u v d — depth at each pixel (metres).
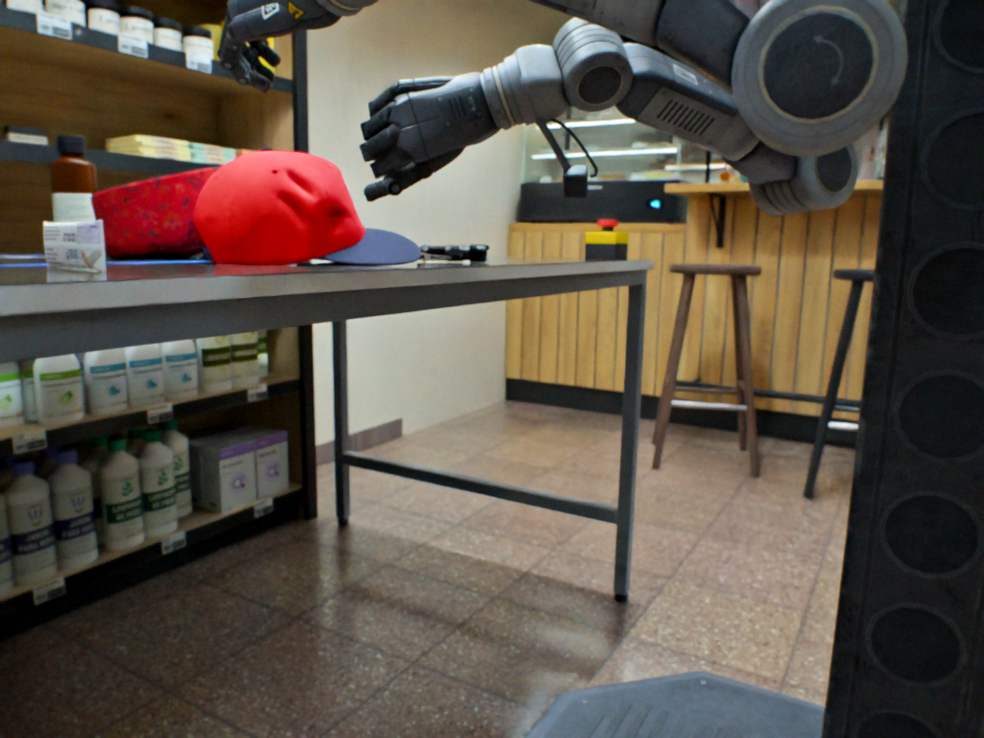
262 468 1.957
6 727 1.162
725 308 3.098
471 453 2.777
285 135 1.932
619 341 3.367
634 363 1.538
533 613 1.579
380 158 0.701
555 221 3.589
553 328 3.534
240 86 1.878
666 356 3.261
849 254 2.821
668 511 2.201
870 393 0.520
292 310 0.658
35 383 1.446
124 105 1.809
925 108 0.478
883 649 0.538
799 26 0.385
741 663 1.395
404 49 2.768
